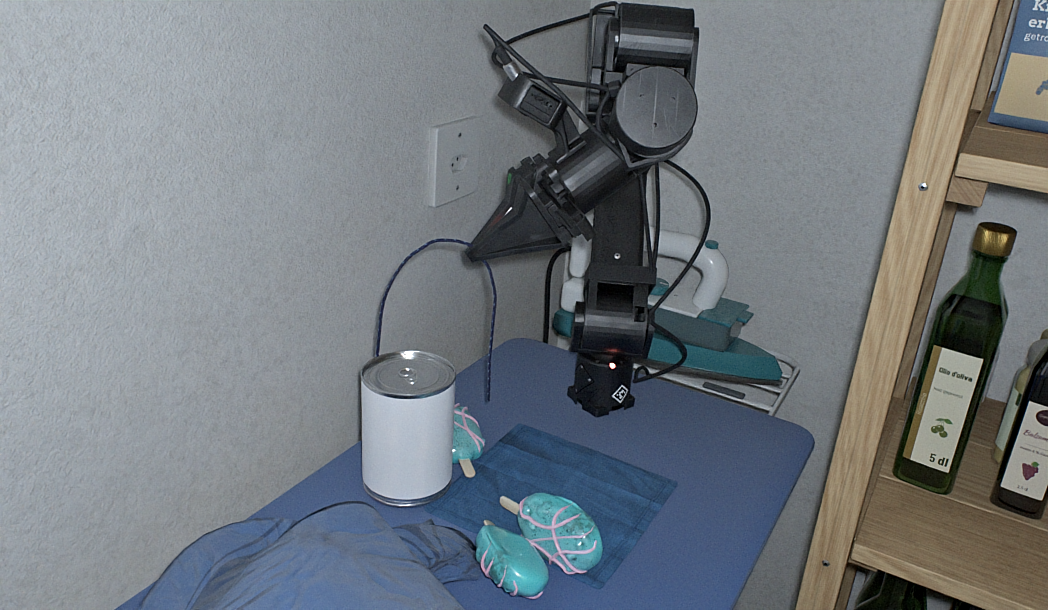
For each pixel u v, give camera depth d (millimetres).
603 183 723
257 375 790
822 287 1147
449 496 778
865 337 733
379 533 602
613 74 724
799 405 1213
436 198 956
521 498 783
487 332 1162
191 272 693
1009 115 770
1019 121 766
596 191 725
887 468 916
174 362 701
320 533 578
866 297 1123
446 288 1041
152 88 619
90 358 631
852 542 807
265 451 827
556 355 1048
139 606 566
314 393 870
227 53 669
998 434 934
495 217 746
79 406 633
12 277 564
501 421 902
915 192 679
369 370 756
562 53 1147
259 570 529
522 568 641
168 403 706
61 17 548
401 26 843
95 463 658
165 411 705
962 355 825
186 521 758
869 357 736
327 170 803
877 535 811
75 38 560
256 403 798
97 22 570
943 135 658
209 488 773
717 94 1137
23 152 549
